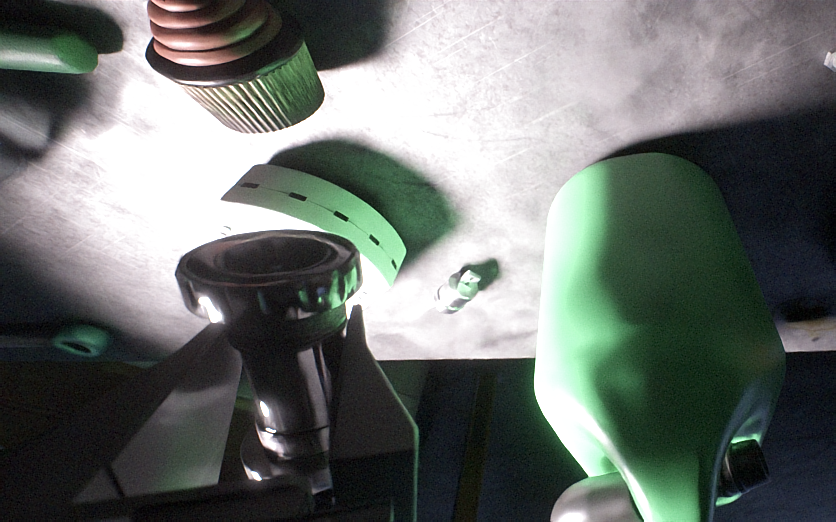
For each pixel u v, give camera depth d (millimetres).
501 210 316
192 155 260
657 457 149
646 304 182
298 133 256
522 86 246
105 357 419
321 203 261
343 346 135
